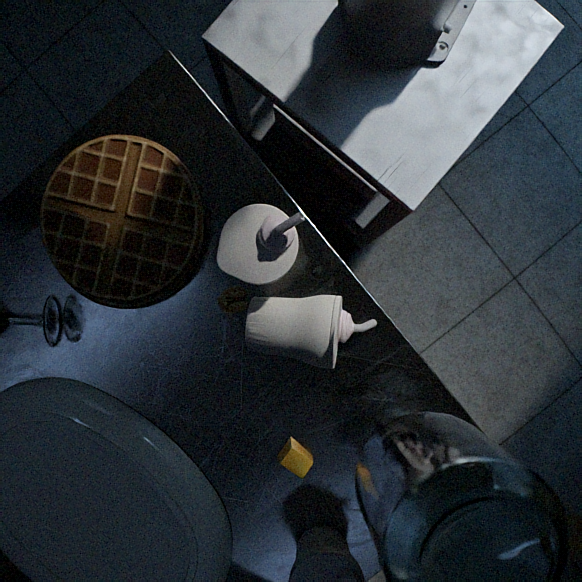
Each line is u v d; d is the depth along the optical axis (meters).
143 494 0.630
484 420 1.401
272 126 1.257
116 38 1.424
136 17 1.416
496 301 1.381
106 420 0.634
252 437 0.645
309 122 0.808
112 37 1.425
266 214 0.537
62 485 0.638
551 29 0.765
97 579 0.641
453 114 0.789
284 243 0.527
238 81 0.978
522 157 1.353
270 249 0.531
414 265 1.393
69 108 1.446
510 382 1.390
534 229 1.362
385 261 1.398
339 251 1.407
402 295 1.400
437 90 0.789
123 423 0.637
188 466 0.642
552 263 1.363
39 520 0.643
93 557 0.640
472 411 1.403
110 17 1.422
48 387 0.645
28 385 0.651
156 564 0.634
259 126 1.259
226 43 0.812
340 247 1.406
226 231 0.541
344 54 0.798
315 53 0.801
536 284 1.369
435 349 1.401
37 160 1.462
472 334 1.391
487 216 1.370
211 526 0.633
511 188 1.361
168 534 0.630
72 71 1.440
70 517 0.639
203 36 0.814
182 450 0.650
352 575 0.544
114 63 1.429
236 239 0.541
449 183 1.374
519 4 0.767
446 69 0.786
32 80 1.451
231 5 0.807
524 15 0.768
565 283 1.362
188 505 0.629
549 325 1.373
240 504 0.651
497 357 1.389
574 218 1.350
